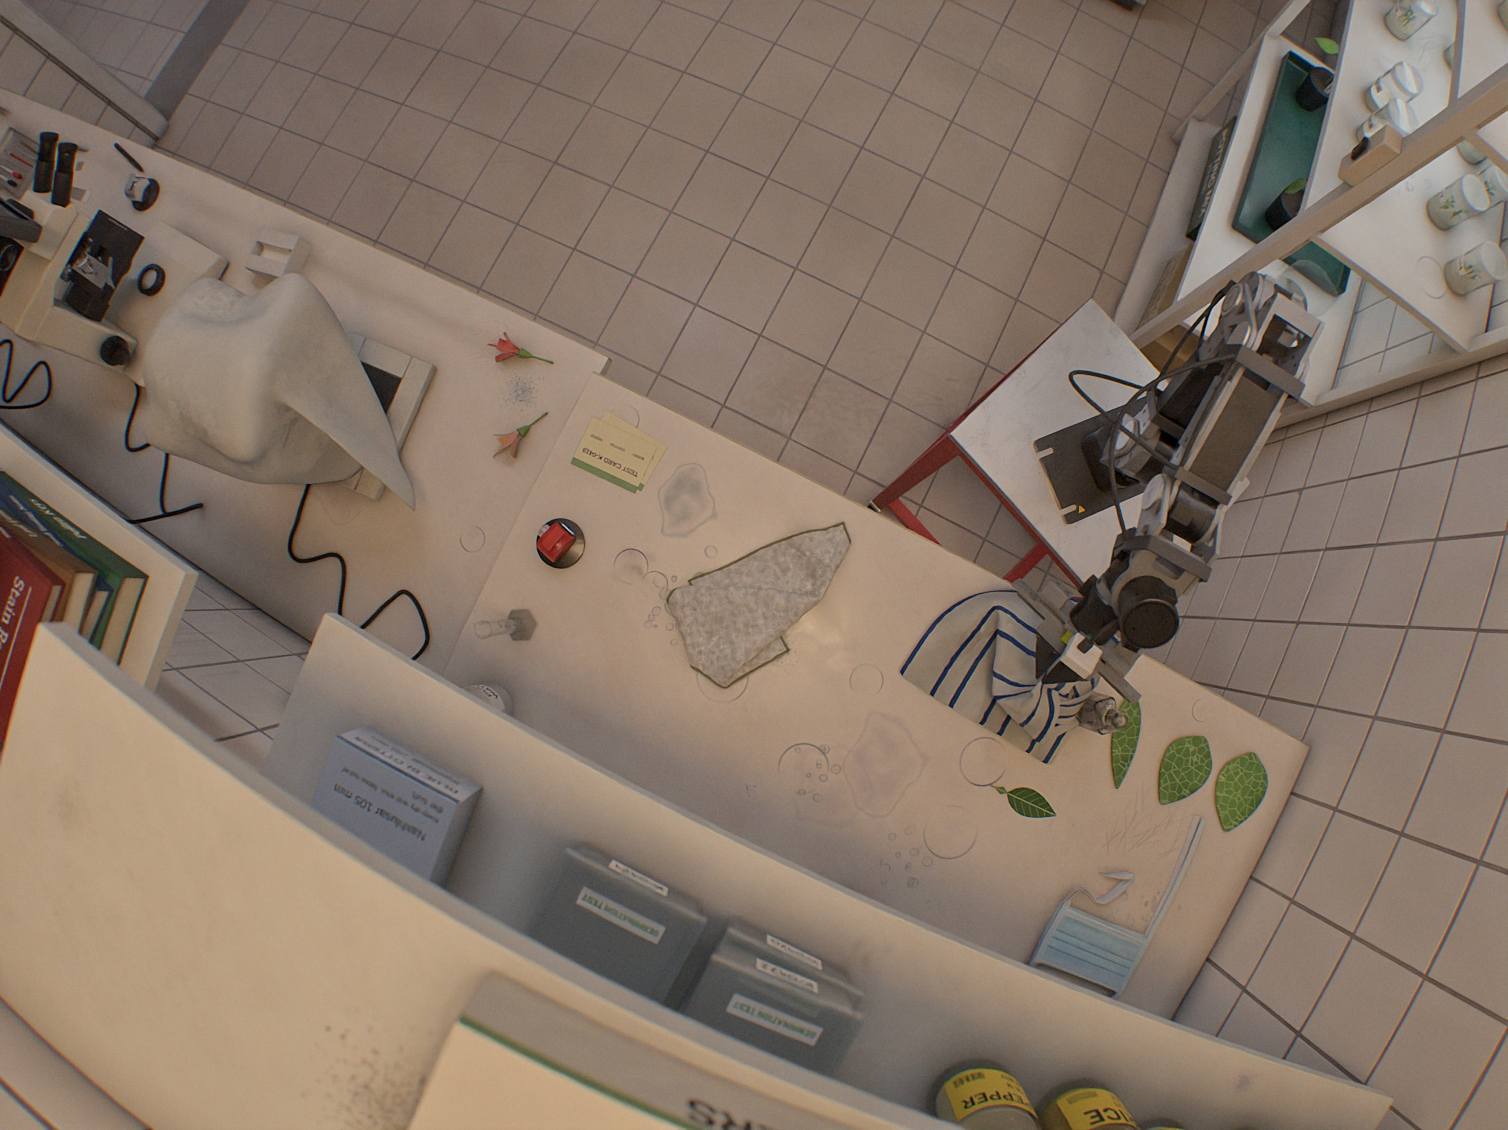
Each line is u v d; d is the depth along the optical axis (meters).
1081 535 1.115
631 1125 0.271
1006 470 1.119
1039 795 1.134
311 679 0.647
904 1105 0.628
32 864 0.323
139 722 0.328
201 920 0.323
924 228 2.099
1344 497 1.335
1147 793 1.136
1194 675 1.615
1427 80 1.078
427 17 2.137
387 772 0.584
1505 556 0.875
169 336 0.826
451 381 1.287
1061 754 1.139
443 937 0.324
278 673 1.068
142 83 2.135
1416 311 1.058
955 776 1.137
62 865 0.324
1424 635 0.988
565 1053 0.288
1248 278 0.790
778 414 2.072
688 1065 0.318
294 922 0.323
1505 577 0.862
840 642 1.147
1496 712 0.793
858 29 2.132
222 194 1.307
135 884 0.324
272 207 1.305
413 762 0.618
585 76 2.123
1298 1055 0.833
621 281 2.090
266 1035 0.320
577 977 0.331
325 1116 0.318
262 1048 0.320
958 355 2.081
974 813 1.135
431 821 0.582
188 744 0.328
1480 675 0.846
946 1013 0.633
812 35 2.130
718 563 1.152
